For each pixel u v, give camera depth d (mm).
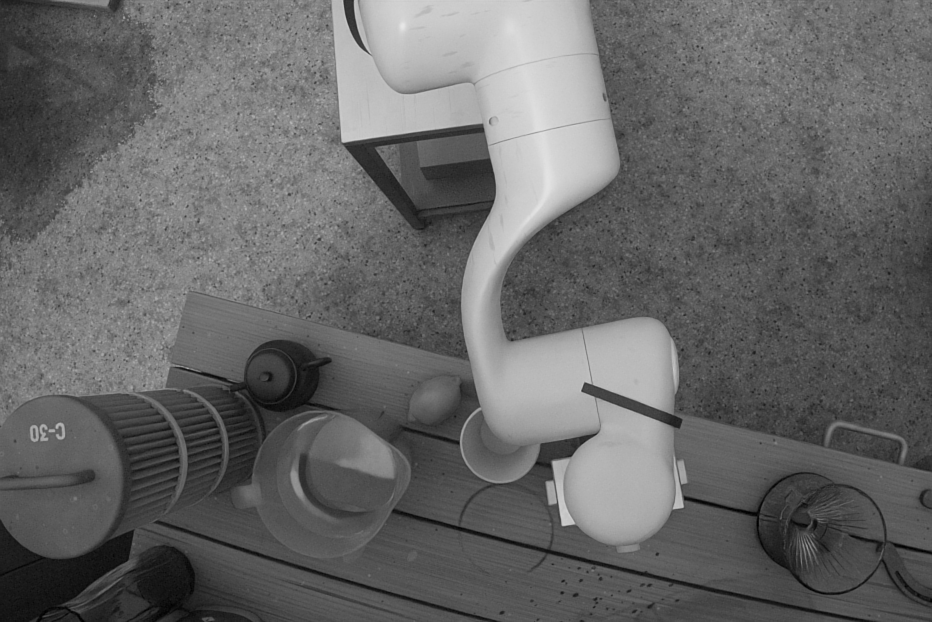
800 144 1576
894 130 1566
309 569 776
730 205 1575
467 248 1601
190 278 1634
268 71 1664
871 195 1558
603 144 412
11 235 1674
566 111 398
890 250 1545
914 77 1572
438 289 1598
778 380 1539
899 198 1553
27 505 484
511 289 1589
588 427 450
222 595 770
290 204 1634
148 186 1659
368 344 782
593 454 429
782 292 1553
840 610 729
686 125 1595
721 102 1594
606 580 747
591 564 751
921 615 723
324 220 1626
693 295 1564
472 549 758
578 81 399
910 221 1548
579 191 411
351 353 783
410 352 779
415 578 759
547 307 1581
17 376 1643
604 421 441
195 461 627
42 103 1697
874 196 1557
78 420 487
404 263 1607
